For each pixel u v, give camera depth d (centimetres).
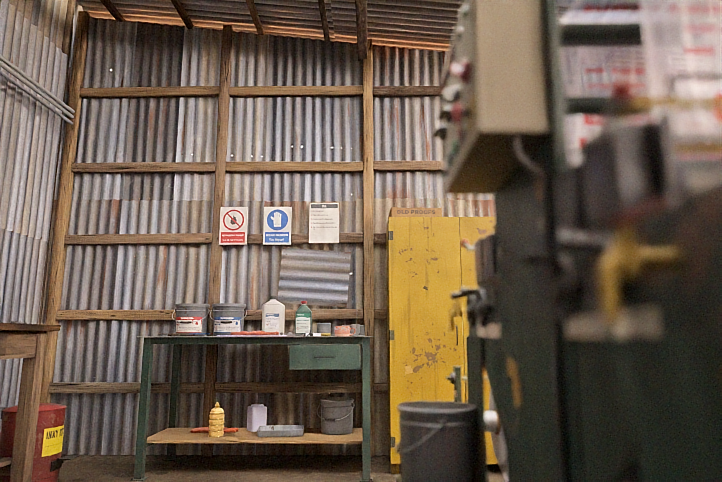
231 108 414.2
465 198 398.3
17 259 356.1
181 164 399.2
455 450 134.1
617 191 60.5
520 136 87.3
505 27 88.4
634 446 59.8
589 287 63.1
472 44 90.3
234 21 420.4
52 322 379.0
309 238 385.8
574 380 76.5
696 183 57.4
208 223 397.6
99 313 379.7
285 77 417.5
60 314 380.1
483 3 89.3
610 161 62.0
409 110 411.6
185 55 421.9
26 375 263.0
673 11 88.7
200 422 370.6
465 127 97.1
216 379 373.8
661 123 59.4
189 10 412.9
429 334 326.9
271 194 401.5
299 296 382.8
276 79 416.9
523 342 101.0
